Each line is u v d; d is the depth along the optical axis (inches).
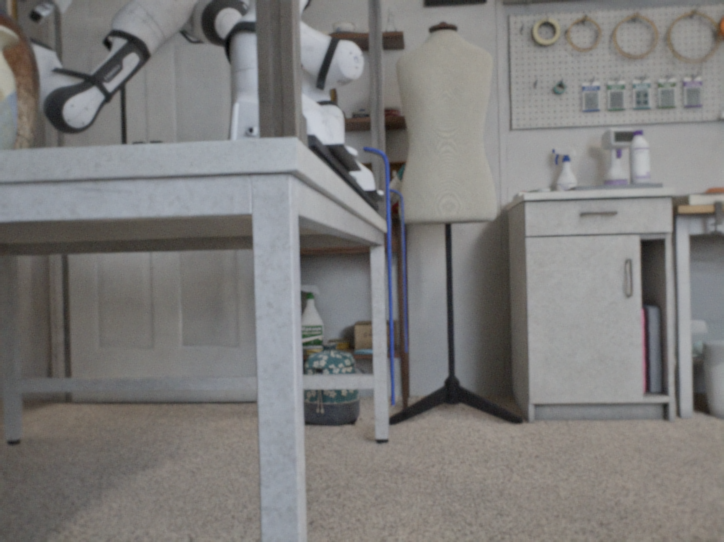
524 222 100.65
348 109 124.73
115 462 86.42
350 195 49.51
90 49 122.98
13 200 30.92
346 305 125.13
